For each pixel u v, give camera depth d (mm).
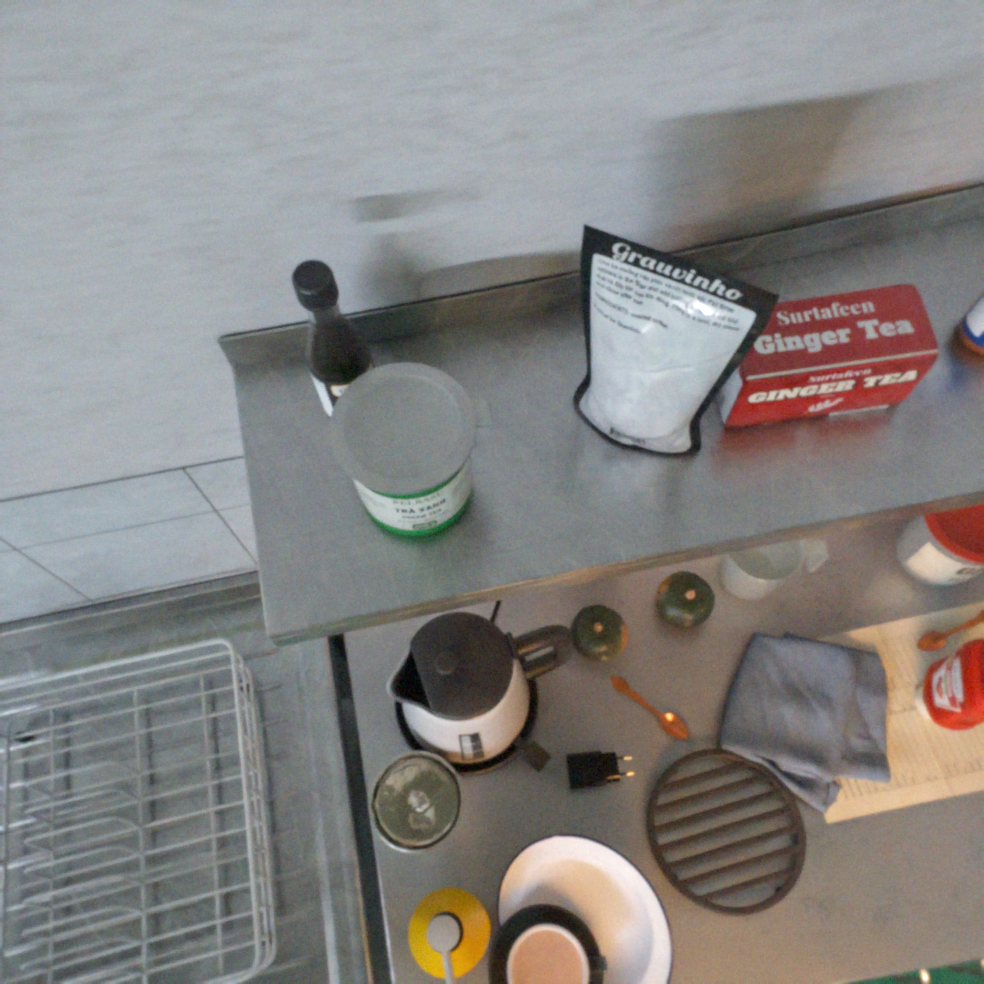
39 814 1228
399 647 1290
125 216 654
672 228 785
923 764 1225
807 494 770
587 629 1246
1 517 992
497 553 755
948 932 1159
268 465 788
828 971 1145
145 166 619
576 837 1092
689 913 1166
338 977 1150
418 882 1183
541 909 1136
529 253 774
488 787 1221
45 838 1220
